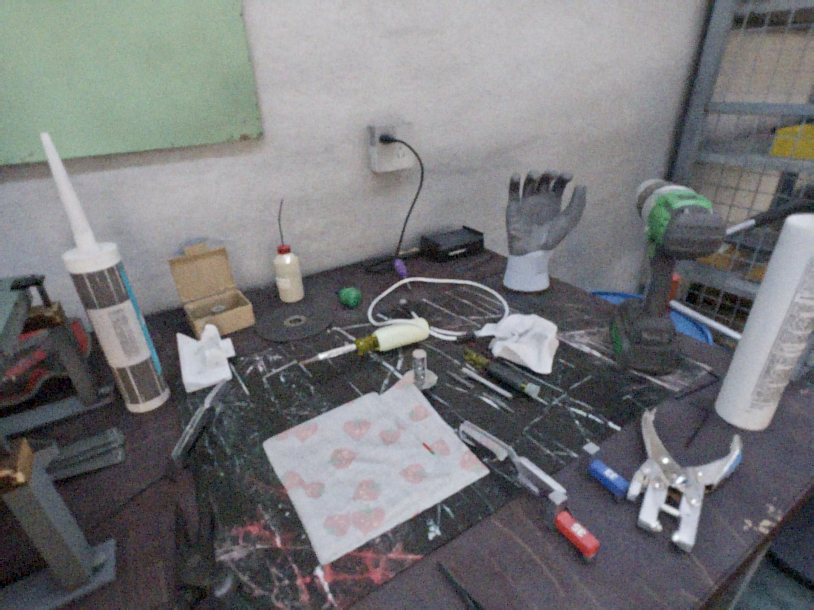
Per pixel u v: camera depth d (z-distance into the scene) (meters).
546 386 0.540
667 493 0.396
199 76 0.658
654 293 0.519
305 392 0.547
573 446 0.452
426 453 0.446
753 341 0.436
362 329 0.678
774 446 0.445
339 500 0.400
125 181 0.674
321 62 0.758
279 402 0.532
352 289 0.748
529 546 0.362
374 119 0.848
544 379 0.552
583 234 1.348
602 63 1.114
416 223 0.996
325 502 0.398
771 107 1.128
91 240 0.450
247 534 0.378
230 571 0.328
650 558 0.349
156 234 0.724
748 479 0.411
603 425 0.477
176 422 0.511
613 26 1.086
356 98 0.814
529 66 0.996
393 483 0.415
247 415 0.513
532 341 0.625
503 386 0.543
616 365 0.572
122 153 0.658
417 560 0.353
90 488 0.431
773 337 0.420
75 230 0.440
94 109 0.608
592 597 0.325
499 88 0.976
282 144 0.775
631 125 1.270
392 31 0.802
